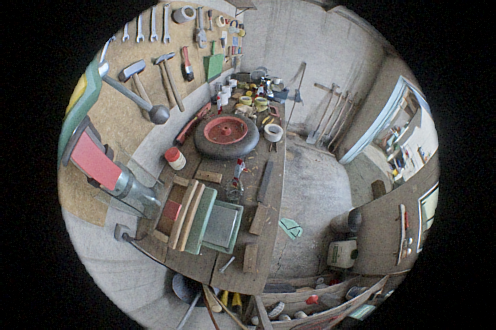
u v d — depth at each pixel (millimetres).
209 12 179
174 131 575
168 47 224
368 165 1851
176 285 469
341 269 684
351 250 705
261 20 542
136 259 291
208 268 327
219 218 407
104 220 160
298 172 1609
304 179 1556
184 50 297
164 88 357
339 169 1700
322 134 1713
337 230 1075
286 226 1216
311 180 1554
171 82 339
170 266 300
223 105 856
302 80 1199
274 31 671
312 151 1850
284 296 470
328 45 598
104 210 170
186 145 623
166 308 229
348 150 1494
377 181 1403
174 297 427
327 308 299
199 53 432
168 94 399
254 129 605
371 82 674
